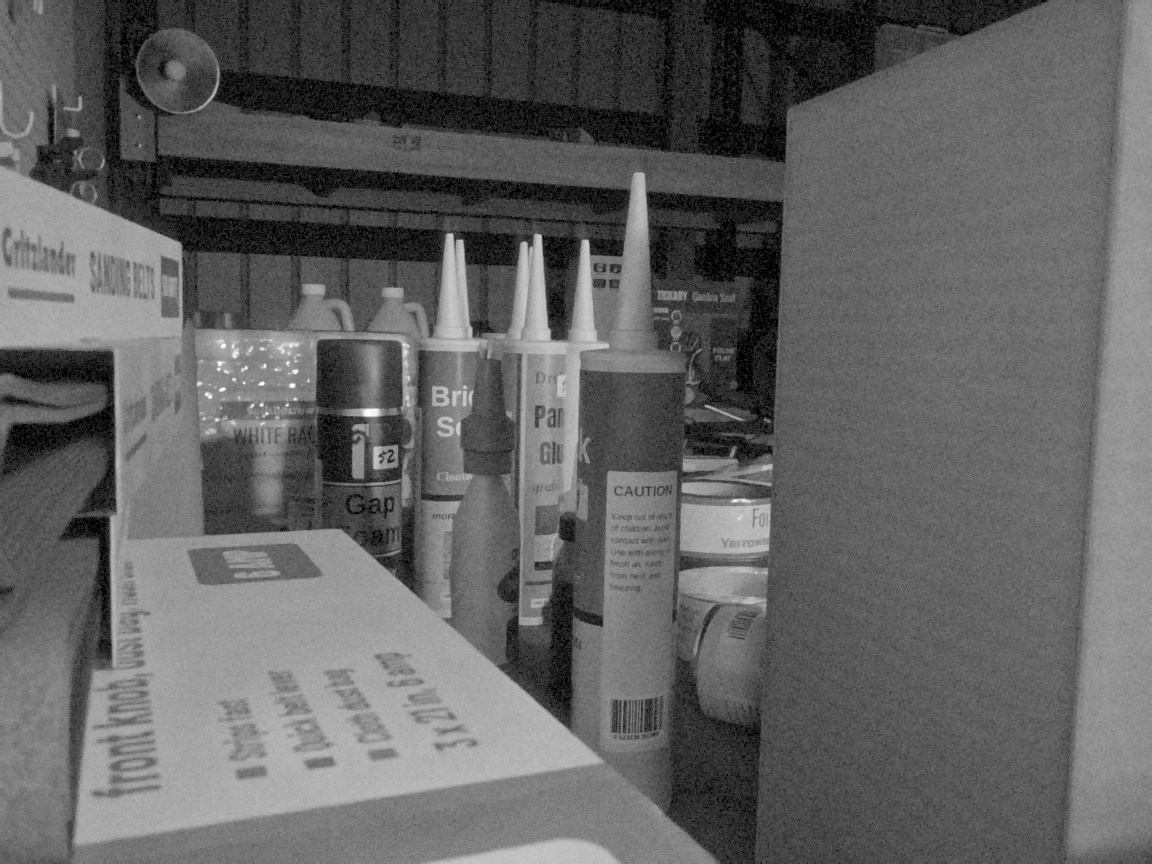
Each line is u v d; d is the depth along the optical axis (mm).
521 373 800
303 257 4455
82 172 1089
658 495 479
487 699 165
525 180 3404
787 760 391
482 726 154
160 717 154
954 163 295
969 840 289
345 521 782
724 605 628
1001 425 276
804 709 378
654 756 492
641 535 478
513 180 3391
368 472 781
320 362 783
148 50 2853
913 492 314
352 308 4545
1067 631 253
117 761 139
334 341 775
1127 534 249
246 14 4301
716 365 4068
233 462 1090
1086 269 247
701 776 546
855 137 345
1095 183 245
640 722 487
